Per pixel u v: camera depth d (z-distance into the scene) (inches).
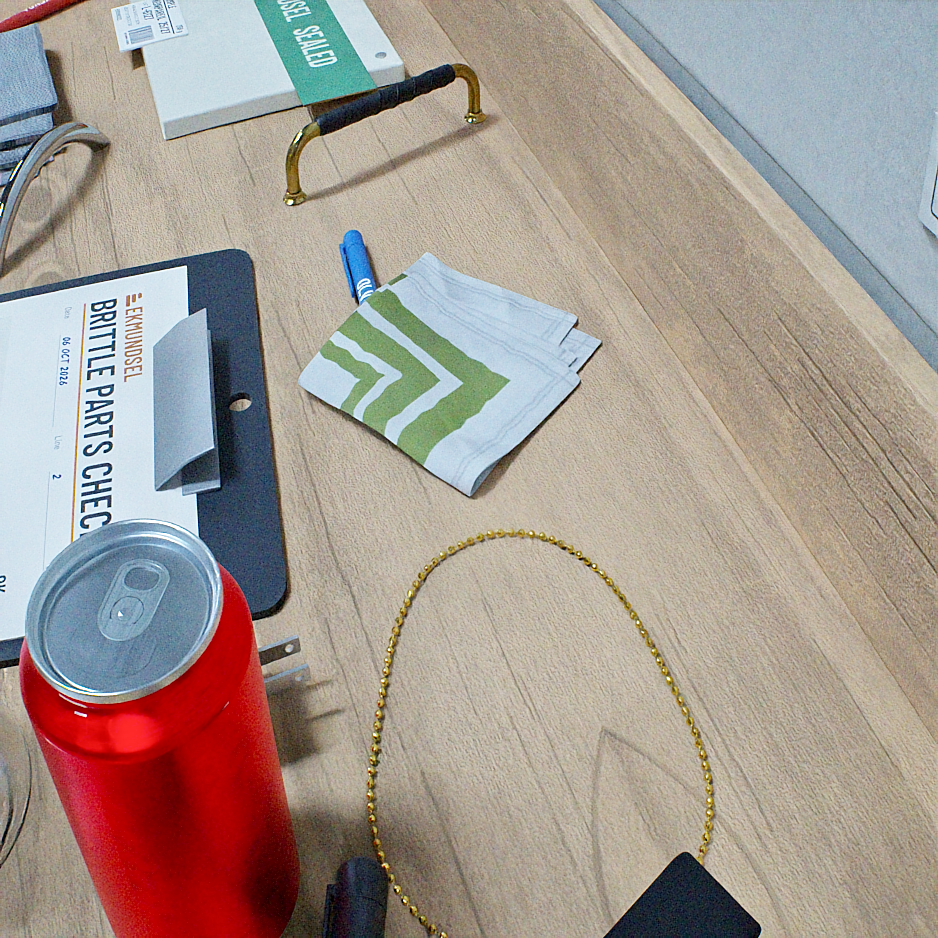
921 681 16.61
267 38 31.22
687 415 21.45
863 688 17.29
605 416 21.47
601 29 22.85
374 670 17.79
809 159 17.92
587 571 19.02
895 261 16.36
